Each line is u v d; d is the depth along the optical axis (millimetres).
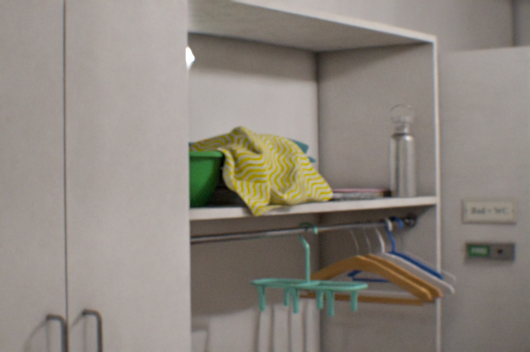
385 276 2643
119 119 1887
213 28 2601
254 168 2290
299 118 3052
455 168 2936
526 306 2795
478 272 2885
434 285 2703
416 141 2927
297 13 2373
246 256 2837
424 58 2916
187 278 2021
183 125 2025
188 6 2253
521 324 2802
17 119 1701
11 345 1674
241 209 2190
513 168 2829
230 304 2776
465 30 3953
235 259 2799
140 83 1933
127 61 1908
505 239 2838
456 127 2936
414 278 2659
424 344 2897
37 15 1740
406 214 2936
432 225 2892
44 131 1746
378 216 2997
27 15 1722
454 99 2941
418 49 2927
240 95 2835
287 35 2747
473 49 4004
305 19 2461
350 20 2552
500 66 2856
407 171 2807
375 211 3003
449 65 2952
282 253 2968
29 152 1719
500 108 2855
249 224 2851
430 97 2903
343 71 3076
